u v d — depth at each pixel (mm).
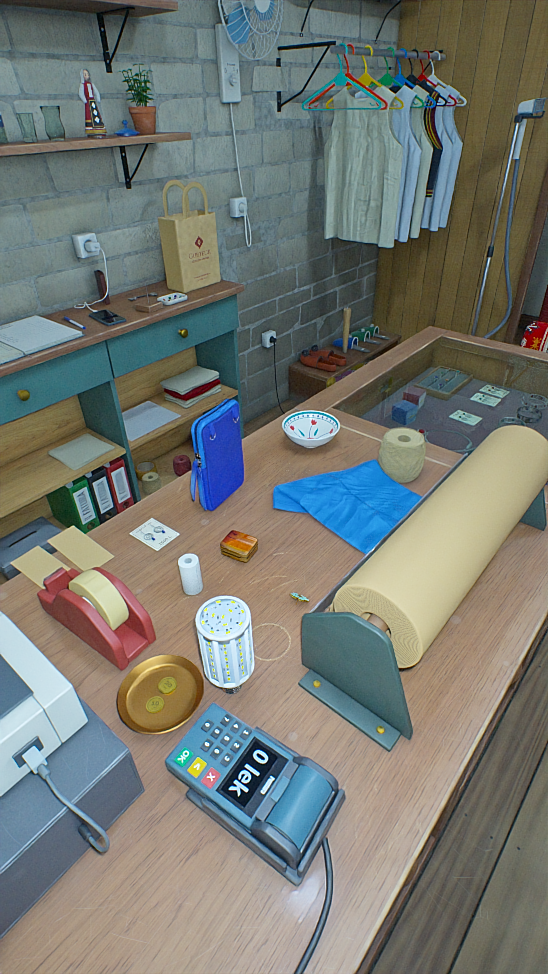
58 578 729
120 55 1733
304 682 635
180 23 1846
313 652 628
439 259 3158
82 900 472
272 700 625
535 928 1157
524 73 2483
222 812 503
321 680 637
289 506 915
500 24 2455
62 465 1941
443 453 1046
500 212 2825
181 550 838
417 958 1121
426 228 3122
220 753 540
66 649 690
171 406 2298
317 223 2821
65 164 1728
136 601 665
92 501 2013
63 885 481
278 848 467
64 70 1623
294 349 3088
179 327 1982
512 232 2833
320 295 3087
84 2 1458
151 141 1721
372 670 562
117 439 2032
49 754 485
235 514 908
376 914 459
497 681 638
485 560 616
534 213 2724
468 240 2999
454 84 2687
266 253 2605
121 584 664
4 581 1907
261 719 606
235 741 550
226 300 2116
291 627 710
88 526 2145
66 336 1649
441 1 2562
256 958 437
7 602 759
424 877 1237
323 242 2920
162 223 1933
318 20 2309
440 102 2464
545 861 1257
